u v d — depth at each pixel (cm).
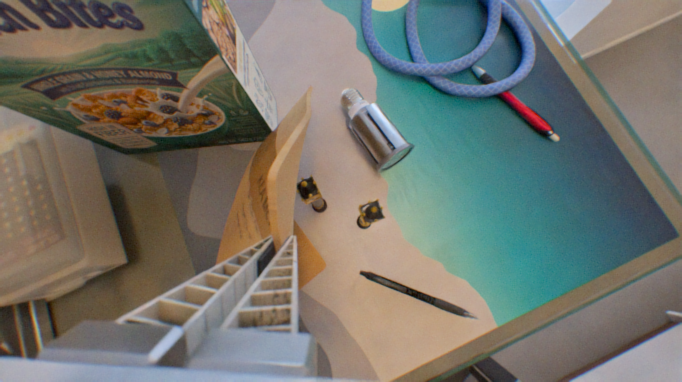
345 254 31.7
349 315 30.5
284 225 14.2
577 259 30.9
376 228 32.2
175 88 22.1
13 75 18.9
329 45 37.1
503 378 38.9
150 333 6.3
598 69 142.2
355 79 36.0
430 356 29.4
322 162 34.0
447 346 29.6
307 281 30.9
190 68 19.9
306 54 37.0
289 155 13.6
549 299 30.2
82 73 19.3
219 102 24.7
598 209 31.9
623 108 137.7
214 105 25.1
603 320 119.3
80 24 15.4
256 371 5.5
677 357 94.6
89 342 6.0
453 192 32.8
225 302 9.0
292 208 16.0
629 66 142.1
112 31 16.1
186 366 5.6
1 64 17.8
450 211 32.4
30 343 28.9
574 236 31.4
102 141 30.2
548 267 30.8
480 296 30.5
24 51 16.9
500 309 30.1
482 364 44.1
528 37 34.6
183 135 30.6
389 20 37.6
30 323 29.7
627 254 30.9
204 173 34.1
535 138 33.8
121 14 15.1
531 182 32.8
